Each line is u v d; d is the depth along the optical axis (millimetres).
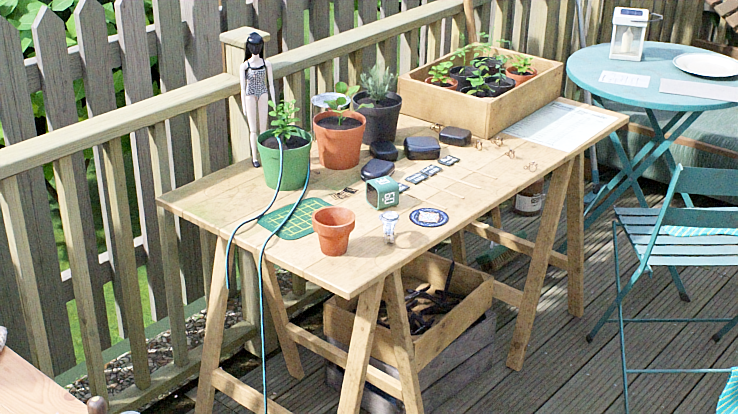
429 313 2612
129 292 2296
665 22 4420
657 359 2783
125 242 2231
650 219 2599
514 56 2628
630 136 3634
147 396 2445
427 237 1993
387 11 3220
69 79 2322
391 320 2127
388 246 1958
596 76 2917
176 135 2657
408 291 2707
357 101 2410
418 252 1955
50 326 2531
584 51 3132
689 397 2630
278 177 2156
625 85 2849
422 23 2833
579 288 2884
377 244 1965
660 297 3080
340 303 2545
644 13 3016
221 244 2268
